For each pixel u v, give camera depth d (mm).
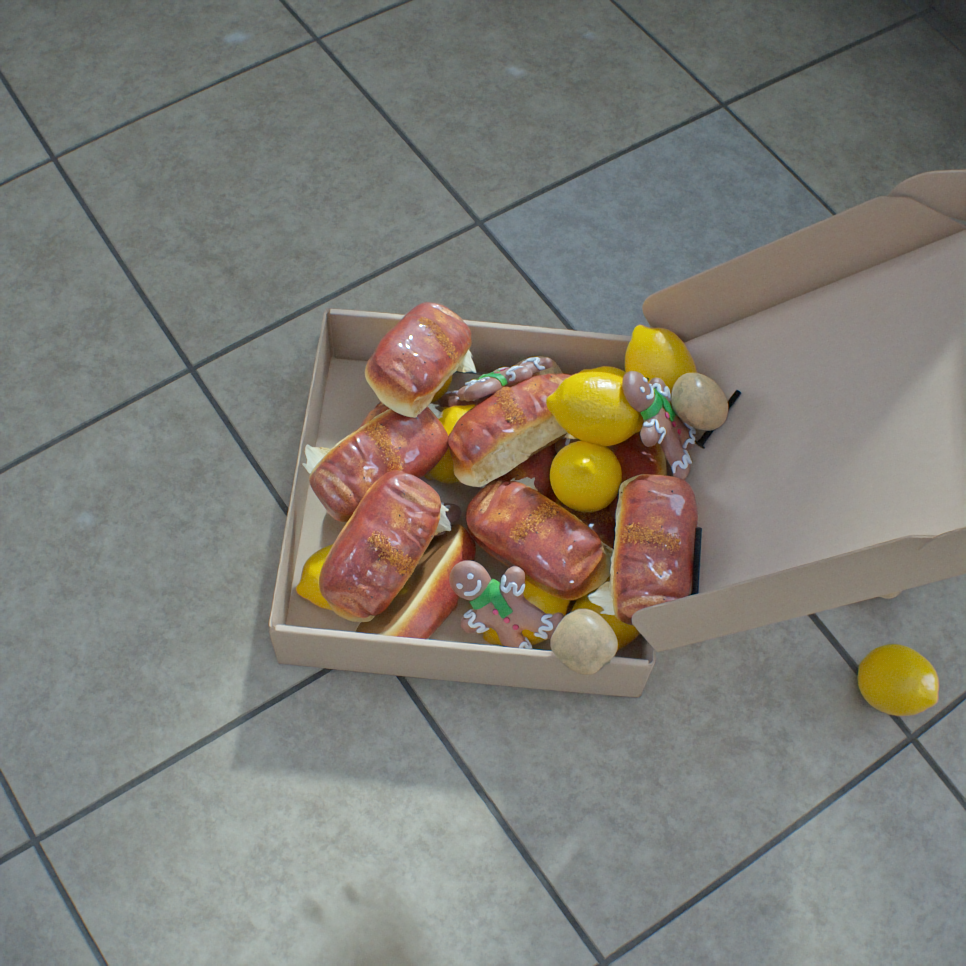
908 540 848
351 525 1070
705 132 1428
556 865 1044
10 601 1135
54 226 1336
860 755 1094
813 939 1019
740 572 1025
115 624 1129
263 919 1014
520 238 1345
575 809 1066
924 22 1540
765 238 1358
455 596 1100
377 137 1406
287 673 1114
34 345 1264
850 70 1489
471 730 1096
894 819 1068
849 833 1062
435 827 1055
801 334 1082
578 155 1403
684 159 1406
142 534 1171
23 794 1053
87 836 1039
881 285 1041
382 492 1067
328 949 1005
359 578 1058
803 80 1476
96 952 996
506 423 1099
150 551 1163
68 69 1447
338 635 1052
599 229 1354
